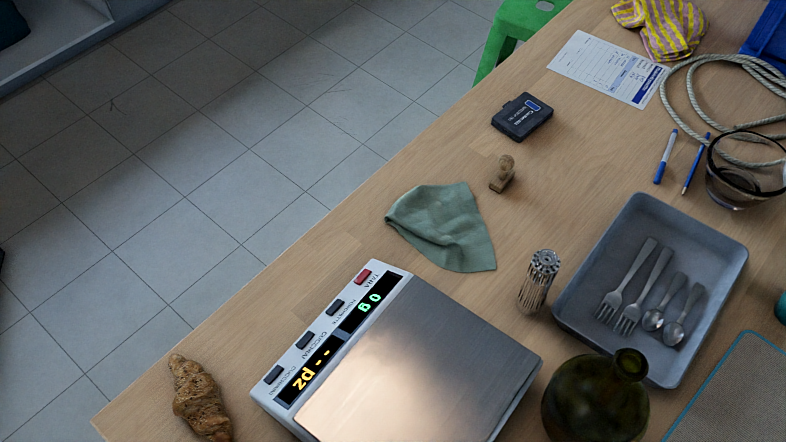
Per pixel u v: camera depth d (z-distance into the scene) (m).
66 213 2.186
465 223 1.071
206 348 0.946
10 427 1.769
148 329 1.939
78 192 2.238
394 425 0.809
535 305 0.955
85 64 2.616
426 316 0.896
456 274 1.020
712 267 1.025
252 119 2.443
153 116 2.450
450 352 0.865
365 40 2.710
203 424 0.846
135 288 2.020
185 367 0.888
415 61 2.636
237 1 2.858
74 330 1.937
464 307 0.905
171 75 2.581
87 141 2.375
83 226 2.156
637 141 1.185
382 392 0.833
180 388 0.868
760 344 0.951
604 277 1.014
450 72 2.599
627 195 1.113
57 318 1.960
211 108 2.476
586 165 1.152
